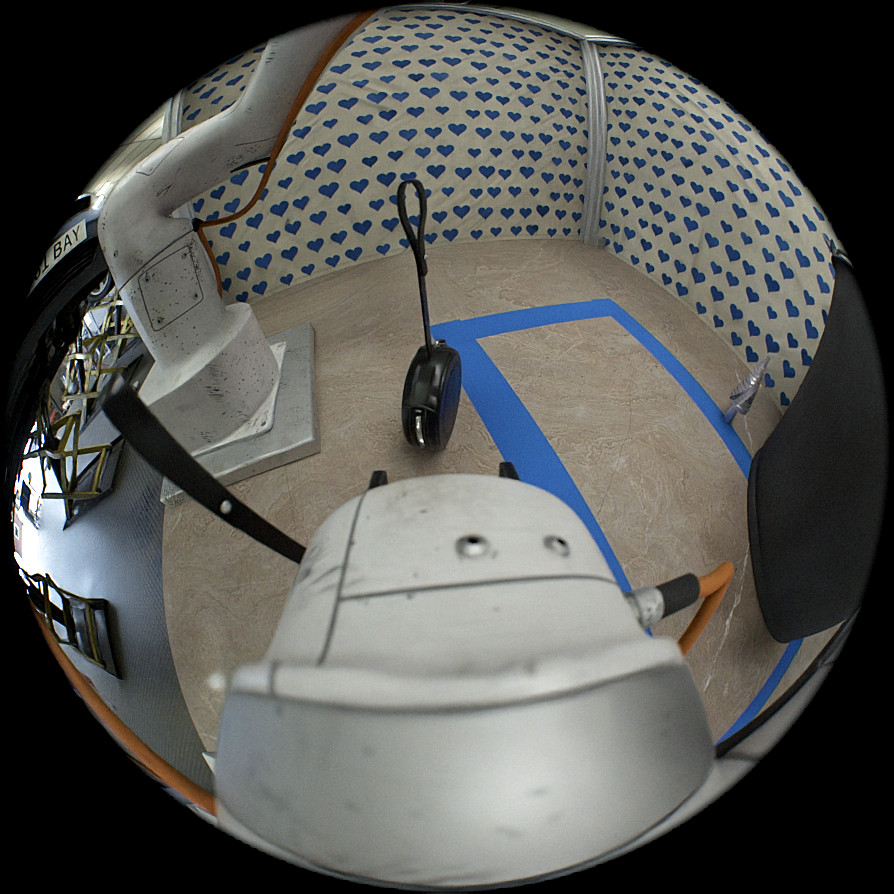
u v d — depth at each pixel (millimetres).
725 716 61
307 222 348
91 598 516
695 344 299
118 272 70
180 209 188
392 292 367
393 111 220
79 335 965
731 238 193
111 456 1231
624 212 380
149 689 406
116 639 489
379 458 220
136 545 861
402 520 53
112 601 626
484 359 275
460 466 213
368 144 266
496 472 209
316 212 340
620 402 240
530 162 350
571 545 50
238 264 347
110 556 786
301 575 51
